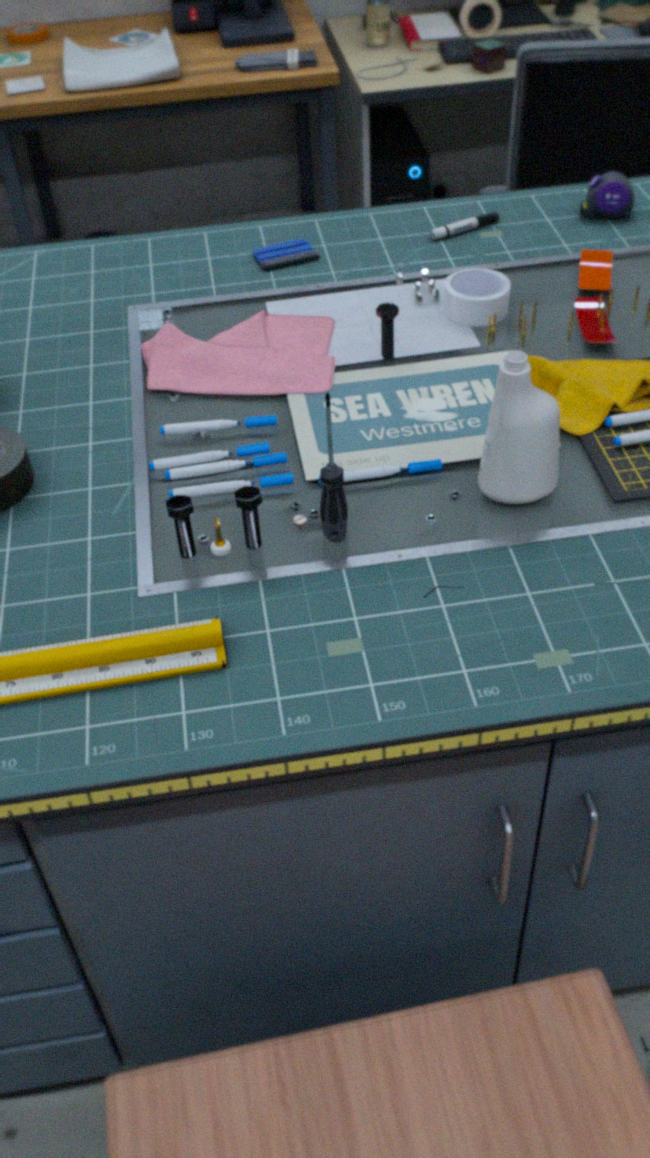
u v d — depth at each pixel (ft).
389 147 10.449
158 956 4.561
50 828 3.828
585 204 6.209
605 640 3.821
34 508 4.510
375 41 9.988
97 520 4.434
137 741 3.591
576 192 6.444
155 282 5.880
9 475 4.435
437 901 4.602
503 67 9.466
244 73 9.147
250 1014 5.062
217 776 3.525
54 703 3.728
